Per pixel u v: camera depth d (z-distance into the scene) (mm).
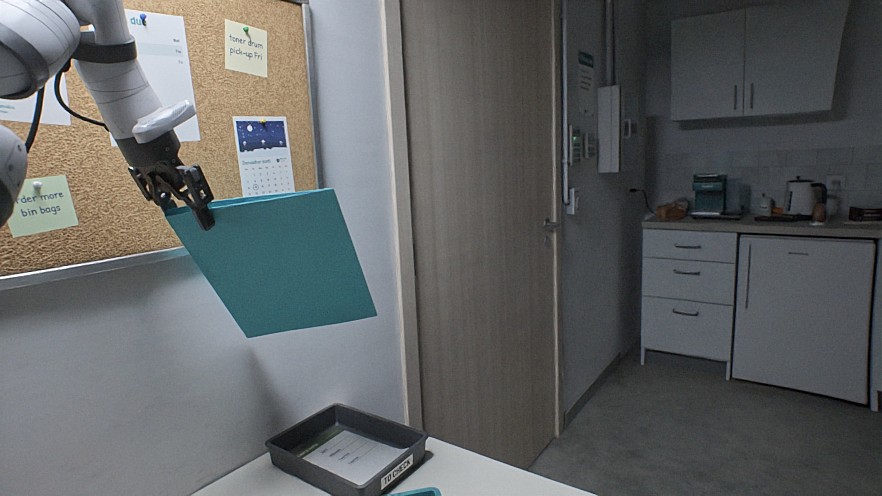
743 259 2636
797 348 2543
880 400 2485
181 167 683
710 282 2782
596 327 2756
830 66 2543
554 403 2316
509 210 1857
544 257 2140
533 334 2086
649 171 3447
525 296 2006
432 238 1469
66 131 705
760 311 2622
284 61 1005
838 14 2510
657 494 1900
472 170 1631
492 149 1730
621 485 1969
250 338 988
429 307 1474
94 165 737
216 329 928
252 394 998
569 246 2367
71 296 731
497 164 1764
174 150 679
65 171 707
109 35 576
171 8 815
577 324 2508
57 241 703
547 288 2182
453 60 1510
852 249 2357
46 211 690
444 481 909
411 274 1372
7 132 384
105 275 768
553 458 2181
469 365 1677
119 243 772
